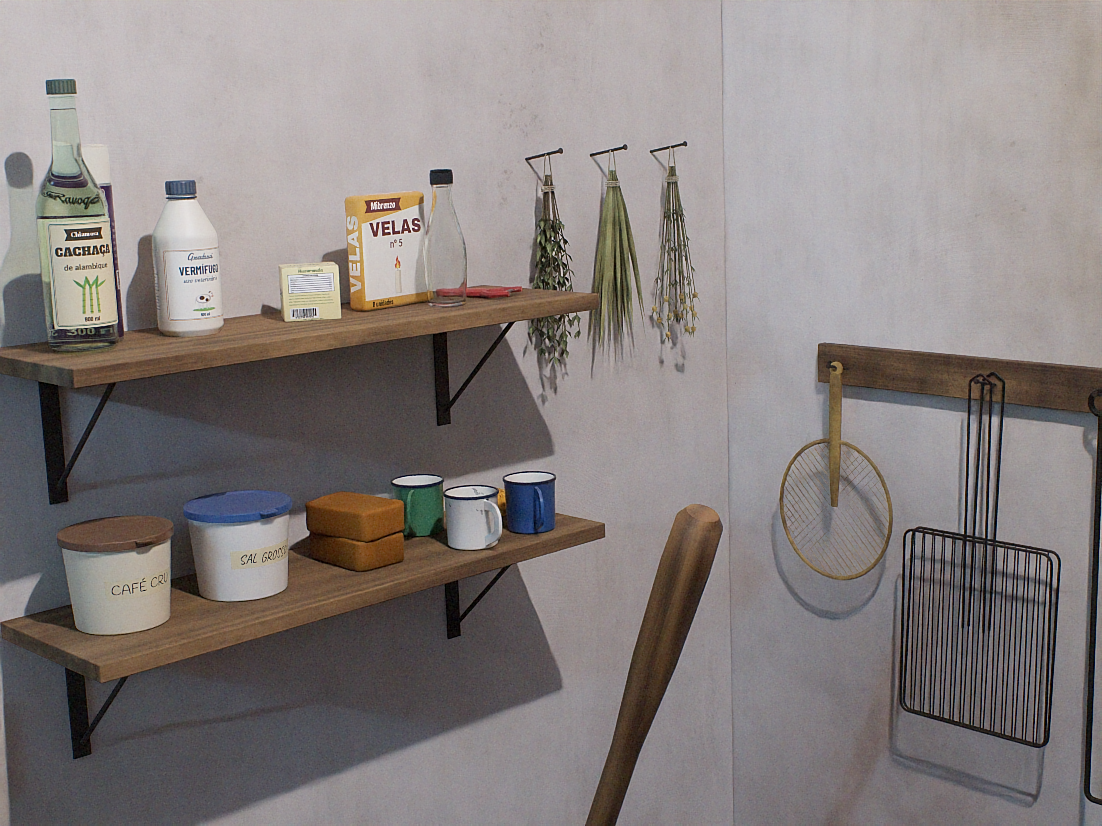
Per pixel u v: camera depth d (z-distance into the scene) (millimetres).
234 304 2141
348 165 2245
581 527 2304
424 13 2308
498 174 2438
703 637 2895
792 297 2737
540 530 2274
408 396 2363
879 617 2707
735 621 2941
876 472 2594
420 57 2312
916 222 2539
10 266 1920
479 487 2252
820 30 2614
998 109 2408
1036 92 2360
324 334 1946
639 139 2642
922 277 2546
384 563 2133
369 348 2304
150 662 1828
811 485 2768
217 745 2197
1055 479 2432
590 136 2564
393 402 2345
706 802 2951
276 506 2004
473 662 2510
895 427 2626
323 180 2218
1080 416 2387
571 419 2603
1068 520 2427
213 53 2079
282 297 2073
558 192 2529
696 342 2795
